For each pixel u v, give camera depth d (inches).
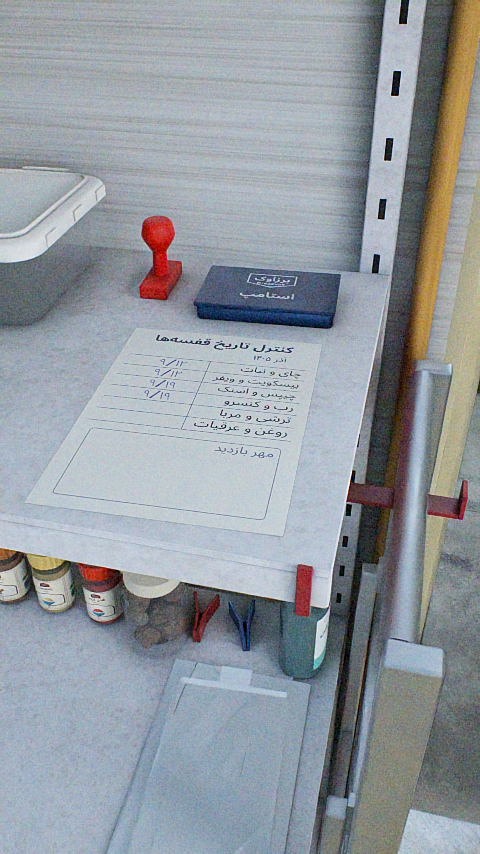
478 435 111.10
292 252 27.37
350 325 23.06
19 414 19.13
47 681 33.92
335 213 26.13
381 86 22.69
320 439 18.26
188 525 15.78
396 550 18.89
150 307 24.06
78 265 26.53
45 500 16.40
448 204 24.13
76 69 25.36
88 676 34.14
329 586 15.02
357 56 23.08
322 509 16.19
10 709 32.76
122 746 31.34
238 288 23.76
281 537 15.48
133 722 32.25
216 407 19.36
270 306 22.72
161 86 25.02
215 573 15.54
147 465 17.40
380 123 23.32
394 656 16.14
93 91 25.66
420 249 25.23
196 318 23.44
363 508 33.76
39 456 17.70
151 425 18.71
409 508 20.05
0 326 23.00
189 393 19.90
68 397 19.77
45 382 20.38
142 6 23.71
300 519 15.93
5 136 27.40
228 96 24.69
